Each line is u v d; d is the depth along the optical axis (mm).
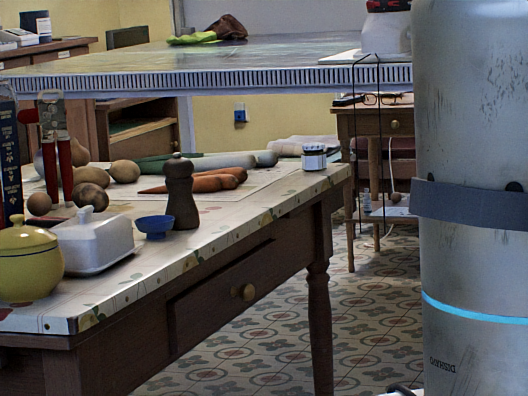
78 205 2154
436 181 568
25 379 1658
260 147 6366
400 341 3811
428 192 569
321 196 2388
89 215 1787
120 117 6503
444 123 556
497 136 537
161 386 3544
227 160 2452
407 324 3979
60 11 5970
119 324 1734
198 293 1940
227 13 4546
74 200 2159
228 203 2180
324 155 2446
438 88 556
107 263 1733
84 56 3943
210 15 4571
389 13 3097
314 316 2512
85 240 1714
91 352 1632
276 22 4486
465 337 568
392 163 5079
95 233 1727
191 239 1915
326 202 2478
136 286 1675
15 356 1657
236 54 3618
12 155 2069
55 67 3566
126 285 1663
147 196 2290
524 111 530
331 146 5423
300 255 2393
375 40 3064
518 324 550
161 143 6306
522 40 524
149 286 1709
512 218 534
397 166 5074
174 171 1967
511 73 529
